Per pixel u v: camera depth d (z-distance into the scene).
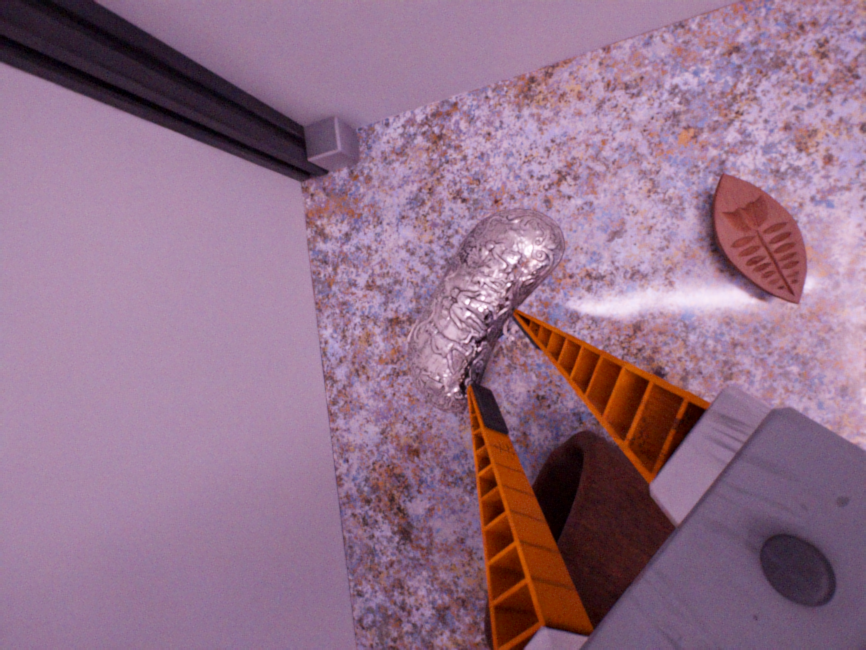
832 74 0.205
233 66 0.212
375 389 0.292
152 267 0.196
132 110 0.192
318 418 0.294
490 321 0.240
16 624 0.136
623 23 0.222
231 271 0.239
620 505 0.151
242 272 0.247
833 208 0.205
